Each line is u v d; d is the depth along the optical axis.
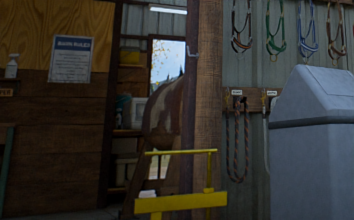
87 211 4.513
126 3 9.220
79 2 5.161
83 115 4.871
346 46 3.070
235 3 2.725
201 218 2.124
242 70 2.623
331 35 3.031
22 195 4.411
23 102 4.623
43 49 4.846
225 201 1.883
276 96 2.636
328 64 2.949
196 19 2.526
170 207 1.798
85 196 4.679
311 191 1.686
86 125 4.860
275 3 2.872
